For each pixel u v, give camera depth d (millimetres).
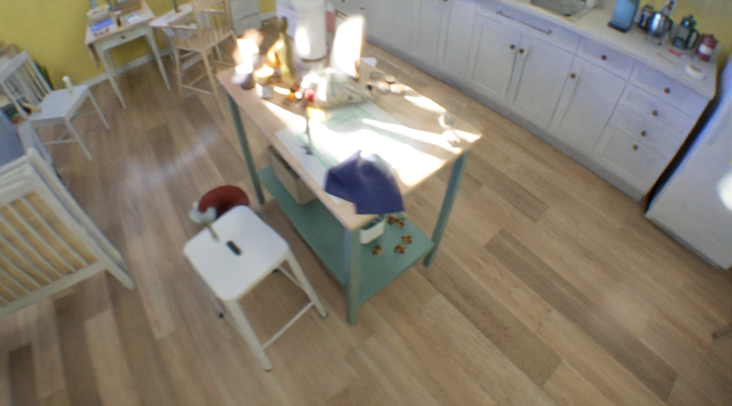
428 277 1522
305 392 1150
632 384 906
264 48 3564
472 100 2602
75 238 1236
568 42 1707
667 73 1221
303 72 1258
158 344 1309
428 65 2924
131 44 3402
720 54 1246
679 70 1194
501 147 2165
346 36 1236
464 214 1786
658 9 1505
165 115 2746
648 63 1296
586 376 1000
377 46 3416
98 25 2625
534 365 1101
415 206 1868
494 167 2033
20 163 1073
